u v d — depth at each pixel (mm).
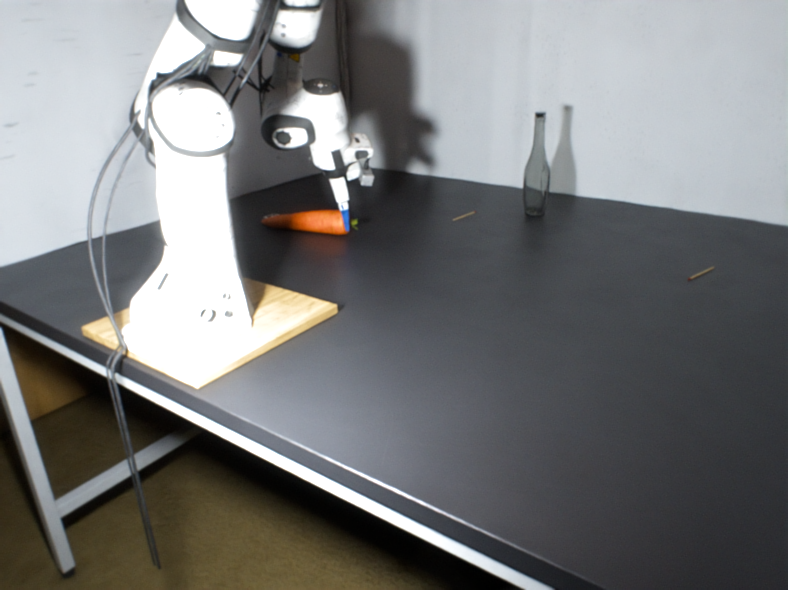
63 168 1469
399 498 701
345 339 1035
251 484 1989
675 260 1329
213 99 862
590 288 1203
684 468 720
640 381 894
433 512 675
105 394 2495
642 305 1127
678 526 638
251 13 921
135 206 1632
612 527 640
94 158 1521
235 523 1834
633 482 701
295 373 938
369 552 1723
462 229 1555
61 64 1411
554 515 658
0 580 1650
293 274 1306
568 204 1740
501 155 1924
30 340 2262
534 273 1280
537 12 1712
